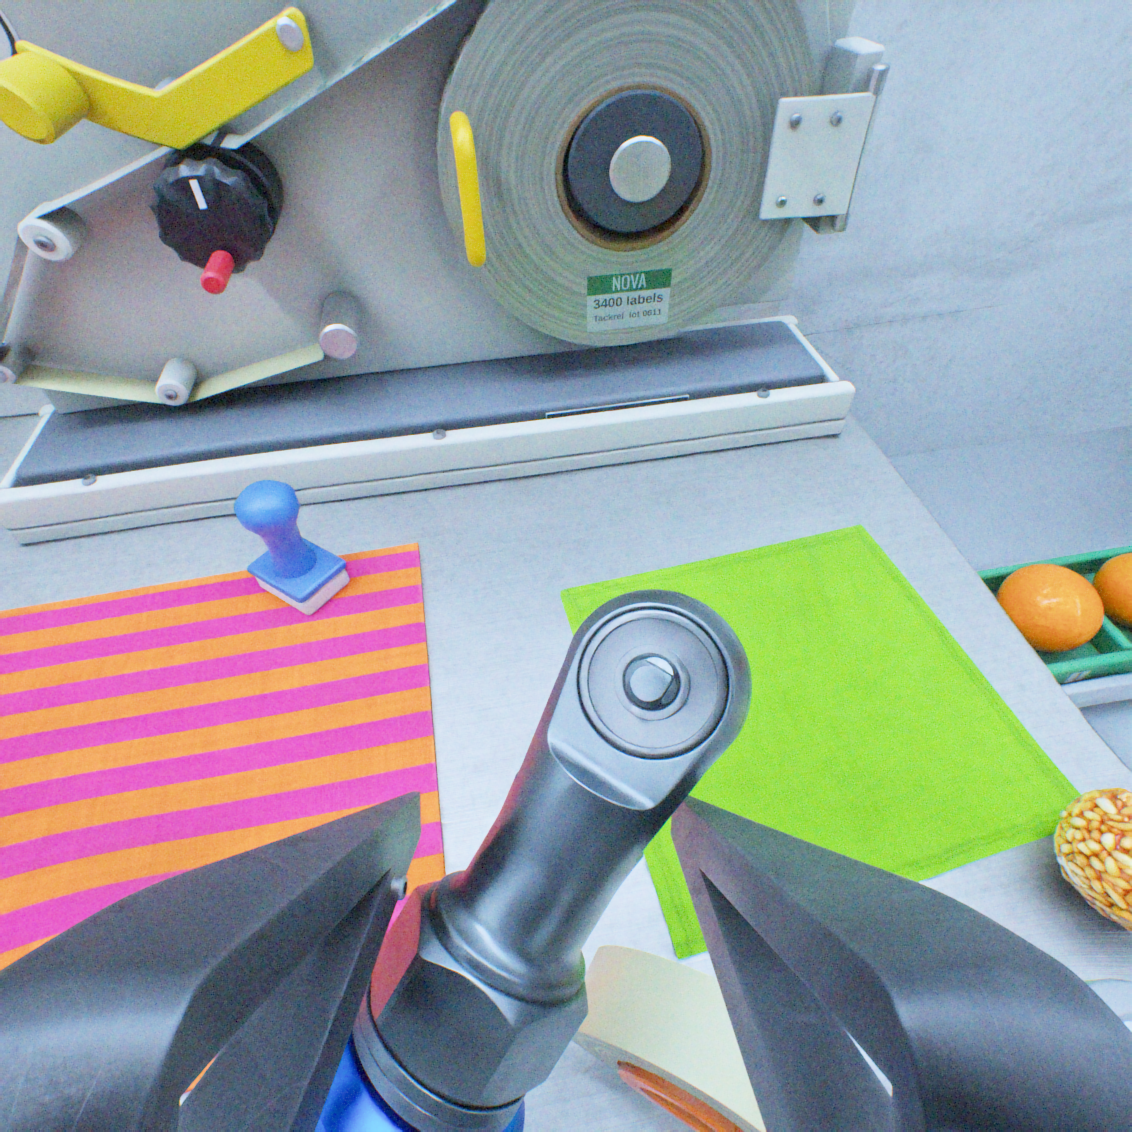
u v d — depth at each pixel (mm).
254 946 71
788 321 475
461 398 409
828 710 304
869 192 505
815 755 289
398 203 358
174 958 64
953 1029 60
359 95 318
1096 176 530
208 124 287
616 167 328
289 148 329
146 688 317
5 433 470
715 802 276
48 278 353
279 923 77
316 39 300
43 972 63
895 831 266
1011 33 450
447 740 300
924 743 291
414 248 377
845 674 317
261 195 318
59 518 381
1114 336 653
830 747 292
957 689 309
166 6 289
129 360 393
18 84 245
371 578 361
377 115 325
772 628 336
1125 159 527
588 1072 216
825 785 280
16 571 377
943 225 535
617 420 402
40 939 245
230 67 274
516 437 397
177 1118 61
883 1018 63
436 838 266
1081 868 231
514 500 407
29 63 259
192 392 403
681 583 357
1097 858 227
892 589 351
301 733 299
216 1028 65
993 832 263
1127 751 432
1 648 334
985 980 63
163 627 342
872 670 318
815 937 76
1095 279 600
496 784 285
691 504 401
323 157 335
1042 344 644
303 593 331
